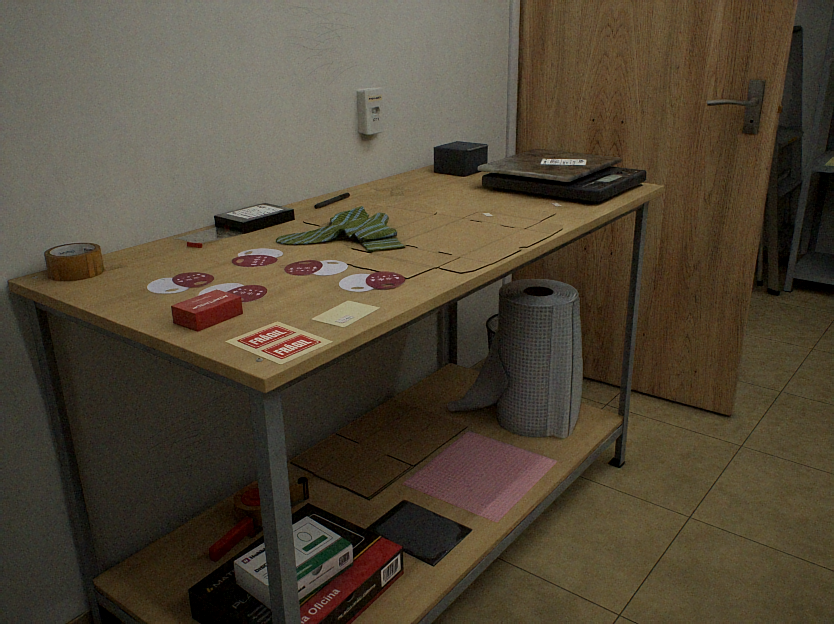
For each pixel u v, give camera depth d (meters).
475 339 2.827
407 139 2.272
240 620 1.473
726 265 2.451
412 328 2.496
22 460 1.540
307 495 1.938
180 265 1.490
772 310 3.481
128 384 1.694
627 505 2.165
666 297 2.599
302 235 1.651
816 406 2.668
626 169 2.042
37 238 1.467
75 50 1.450
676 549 1.991
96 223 1.554
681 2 2.293
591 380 2.874
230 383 1.124
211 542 1.799
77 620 1.714
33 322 1.459
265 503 1.158
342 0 1.952
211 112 1.713
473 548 1.761
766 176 2.304
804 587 1.861
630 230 2.600
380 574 1.611
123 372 1.677
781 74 2.199
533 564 1.946
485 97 2.545
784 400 2.710
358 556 1.634
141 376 1.716
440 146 2.229
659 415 2.626
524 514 1.879
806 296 3.633
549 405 2.164
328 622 1.491
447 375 2.575
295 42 1.860
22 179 1.423
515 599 1.835
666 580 1.887
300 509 1.789
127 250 1.587
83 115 1.487
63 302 1.318
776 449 2.421
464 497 1.942
